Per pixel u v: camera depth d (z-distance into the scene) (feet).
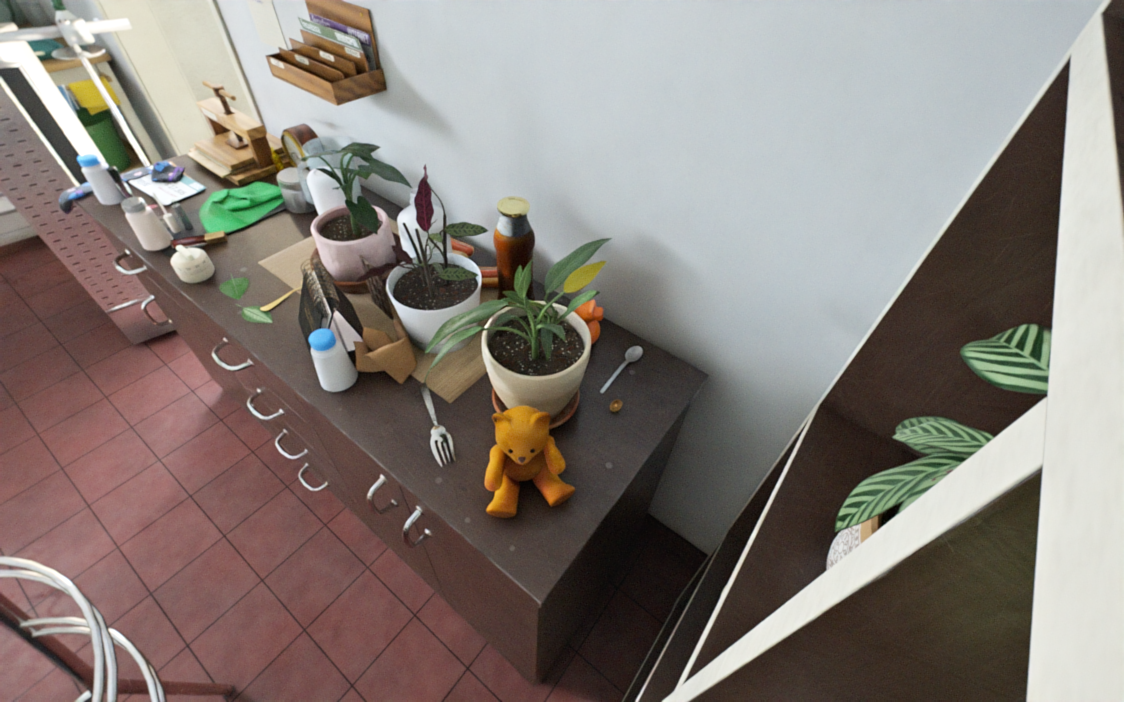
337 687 3.999
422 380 2.898
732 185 2.418
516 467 2.335
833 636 0.686
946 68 1.709
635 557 4.839
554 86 2.722
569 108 2.743
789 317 2.639
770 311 2.690
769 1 1.909
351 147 2.813
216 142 4.449
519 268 2.201
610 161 2.776
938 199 1.937
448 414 2.750
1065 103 1.245
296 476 5.226
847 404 2.142
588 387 2.935
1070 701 0.246
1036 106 1.279
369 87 3.485
